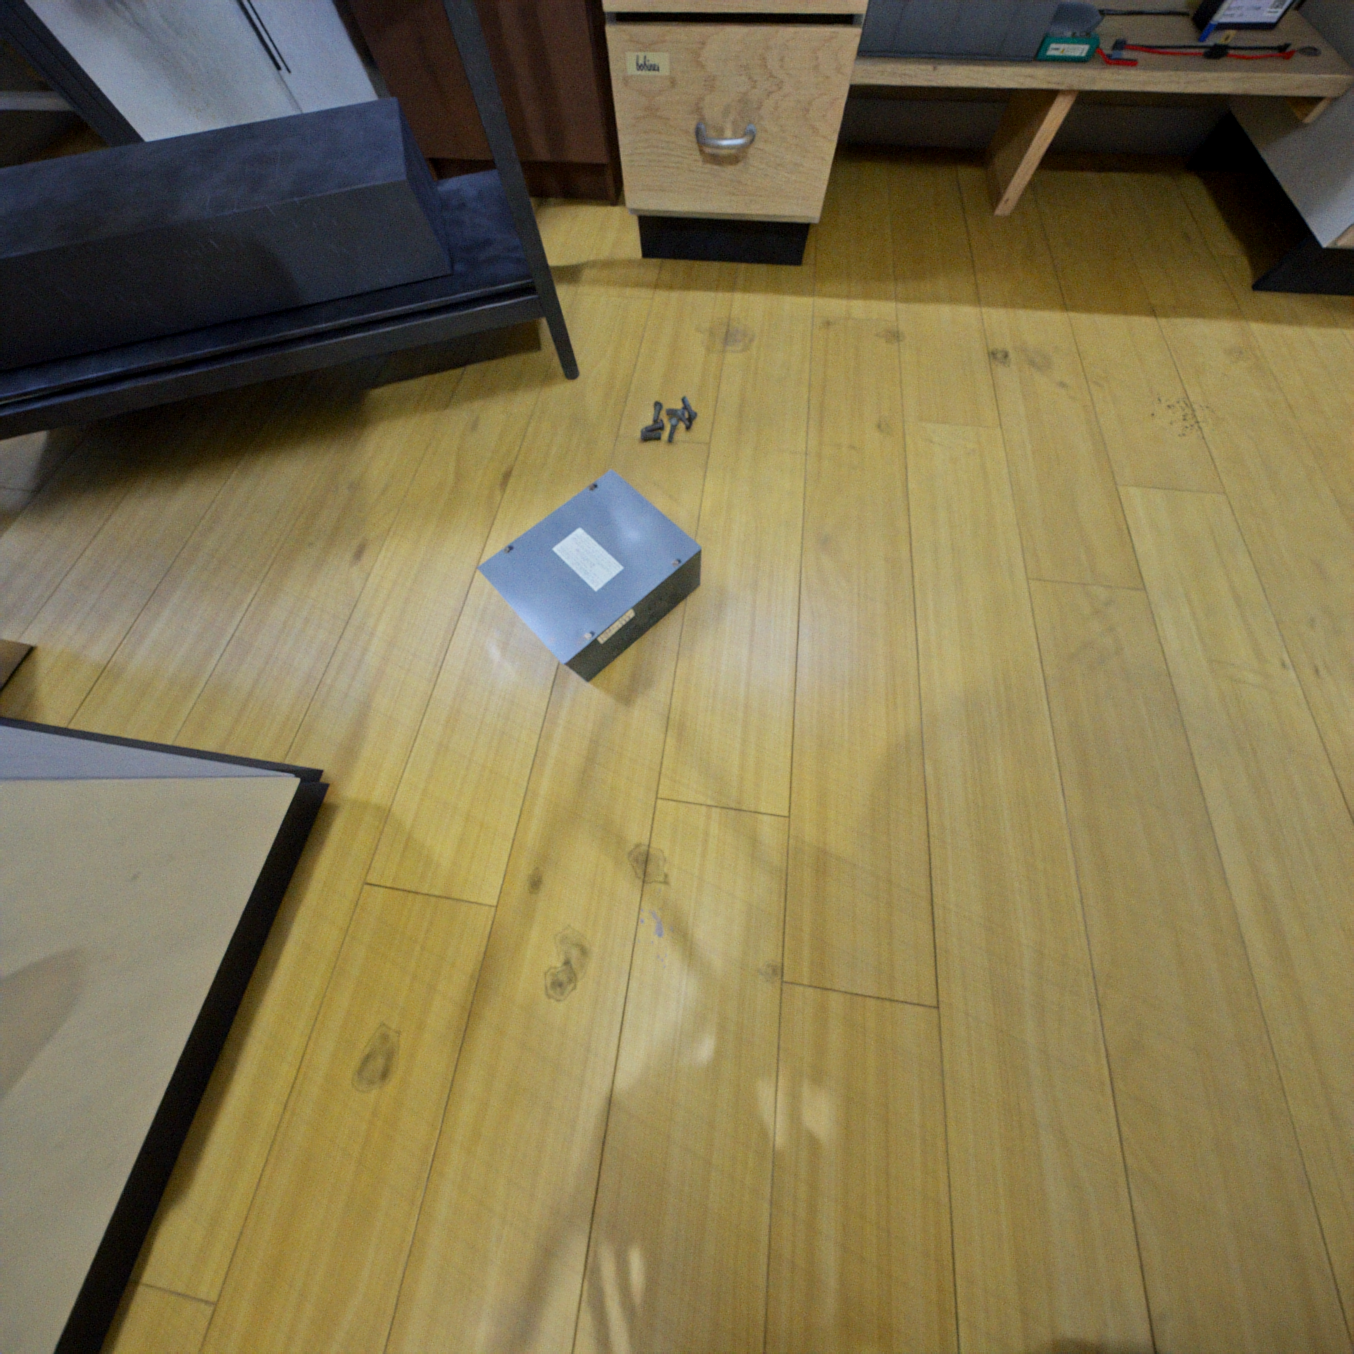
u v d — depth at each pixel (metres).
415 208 0.509
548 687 0.519
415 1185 0.359
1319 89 0.654
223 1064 0.392
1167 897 0.423
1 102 0.916
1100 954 0.407
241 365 0.552
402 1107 0.378
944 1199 0.348
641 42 0.550
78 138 1.082
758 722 0.498
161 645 0.552
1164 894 0.424
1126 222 0.838
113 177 0.500
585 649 0.436
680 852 0.449
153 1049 0.303
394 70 0.746
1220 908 0.418
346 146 0.513
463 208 0.640
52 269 0.465
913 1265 0.335
